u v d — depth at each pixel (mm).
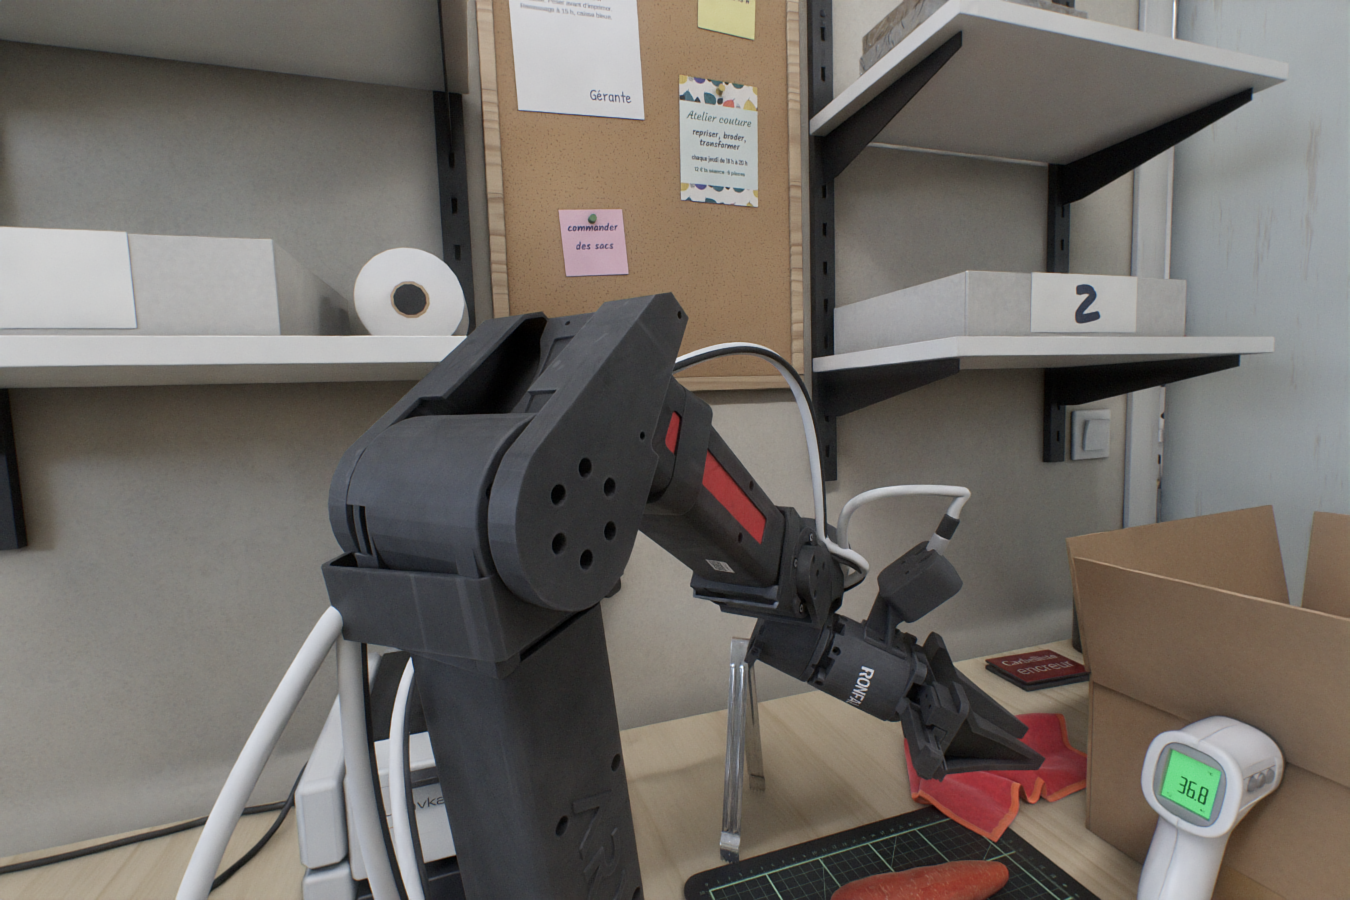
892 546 873
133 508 589
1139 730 481
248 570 624
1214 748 370
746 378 765
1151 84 670
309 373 485
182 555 605
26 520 565
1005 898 455
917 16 616
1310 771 385
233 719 629
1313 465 834
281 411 623
